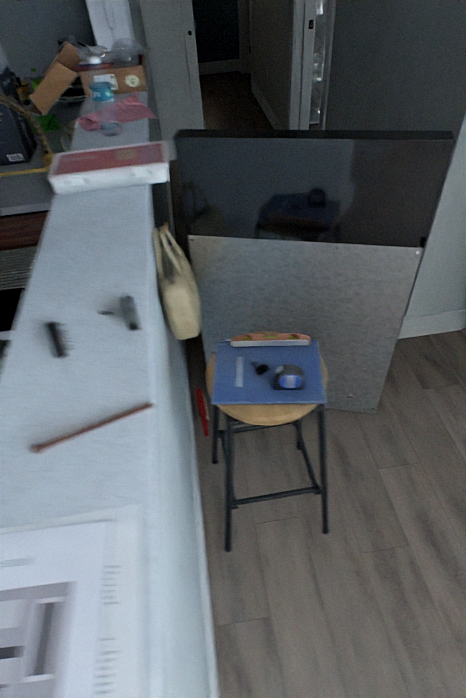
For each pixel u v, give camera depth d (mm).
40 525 509
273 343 1277
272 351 1271
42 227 1594
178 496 1123
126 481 542
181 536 1064
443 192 1746
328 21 2626
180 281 1354
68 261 895
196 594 1221
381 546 1591
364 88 2309
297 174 1269
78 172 1068
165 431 1044
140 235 947
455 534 1603
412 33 1794
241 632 1434
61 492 537
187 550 1152
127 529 499
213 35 5805
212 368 1248
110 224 989
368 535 1622
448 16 1556
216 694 1239
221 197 1370
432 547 1578
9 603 452
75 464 563
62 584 461
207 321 1772
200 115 3880
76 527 503
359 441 1899
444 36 1594
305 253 1452
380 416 1981
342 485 1764
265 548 1614
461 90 1543
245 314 1702
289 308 1634
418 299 2143
